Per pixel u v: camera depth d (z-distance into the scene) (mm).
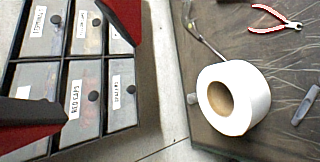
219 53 540
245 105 351
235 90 371
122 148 473
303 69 367
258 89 382
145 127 531
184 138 591
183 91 651
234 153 458
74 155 411
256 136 421
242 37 493
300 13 387
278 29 408
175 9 773
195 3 674
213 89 448
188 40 673
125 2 55
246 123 346
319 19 358
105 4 56
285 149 371
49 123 56
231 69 396
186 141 589
